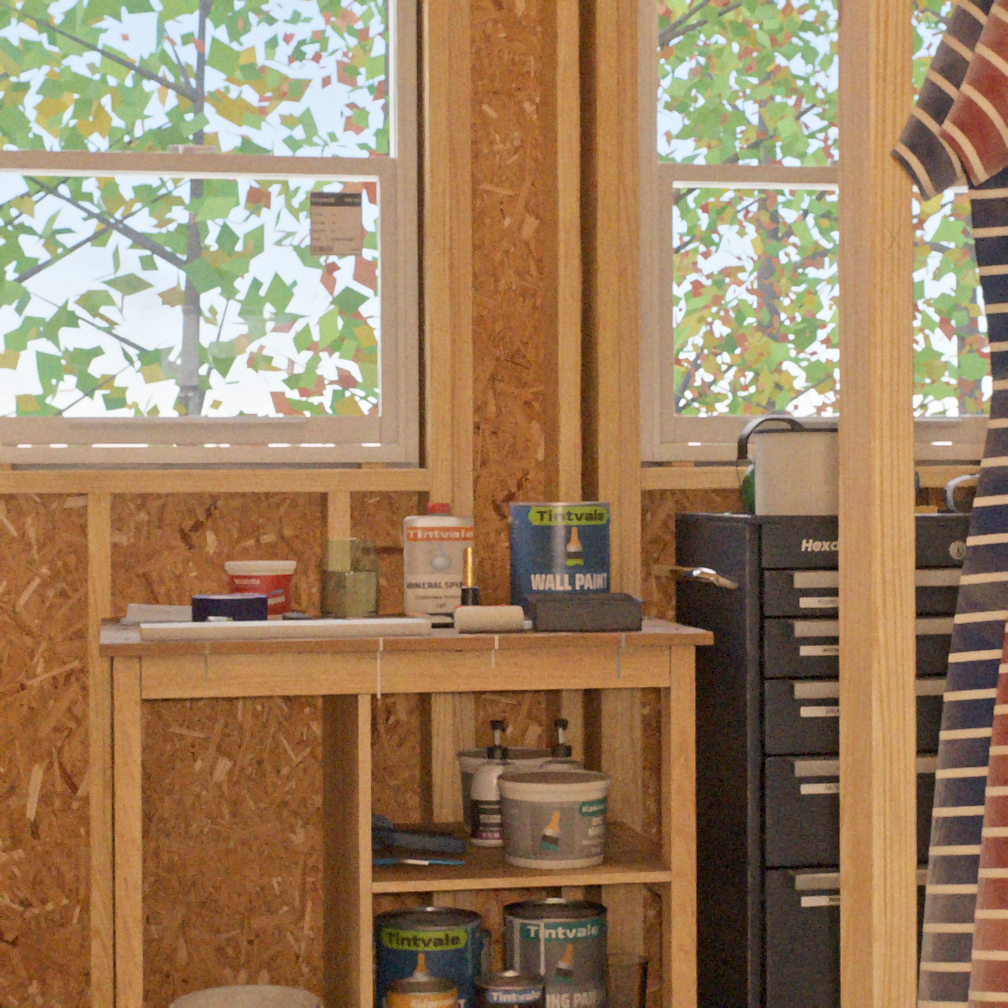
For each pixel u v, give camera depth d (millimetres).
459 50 3772
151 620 3480
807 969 3385
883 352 1828
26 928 3793
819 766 3350
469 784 3609
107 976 3680
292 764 3872
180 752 3837
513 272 3935
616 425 3827
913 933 1836
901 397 1831
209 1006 3387
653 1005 3992
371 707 3896
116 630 3349
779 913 3376
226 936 3854
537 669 3224
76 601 3804
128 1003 3124
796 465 3425
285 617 3472
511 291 3935
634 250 3830
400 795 3907
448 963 3407
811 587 3346
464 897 3786
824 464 3424
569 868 3291
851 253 1875
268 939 3867
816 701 3384
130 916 3123
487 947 3655
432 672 3197
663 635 3227
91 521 3669
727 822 3499
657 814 3990
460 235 3775
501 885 3218
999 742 1617
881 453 1828
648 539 3983
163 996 3836
